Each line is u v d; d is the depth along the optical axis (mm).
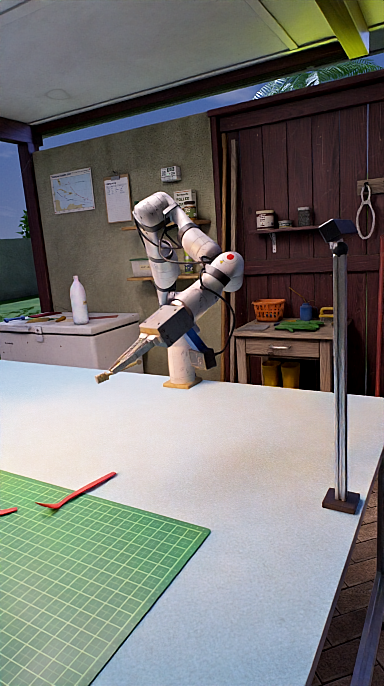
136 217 1271
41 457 1163
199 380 1684
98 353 2926
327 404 1378
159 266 1396
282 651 568
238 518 846
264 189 2854
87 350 2918
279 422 1271
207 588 680
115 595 676
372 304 2679
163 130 2999
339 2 1822
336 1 1812
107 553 771
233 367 2940
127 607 652
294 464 1031
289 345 2486
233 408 1403
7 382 1885
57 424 1379
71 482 1025
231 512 866
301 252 2816
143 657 574
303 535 784
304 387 3000
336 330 792
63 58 2437
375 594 1386
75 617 641
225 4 2006
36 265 3810
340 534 780
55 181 3535
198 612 637
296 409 1356
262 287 2991
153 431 1273
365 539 1969
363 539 1969
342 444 832
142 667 560
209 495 930
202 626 614
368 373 2778
